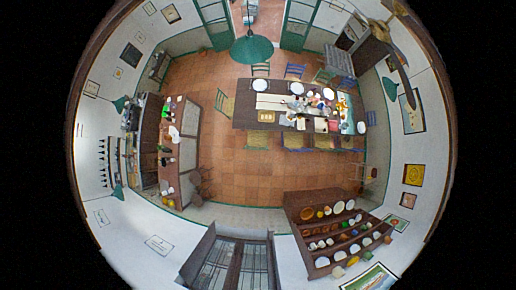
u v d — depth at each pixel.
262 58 0.716
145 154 1.977
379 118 1.957
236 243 1.320
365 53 1.752
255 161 2.585
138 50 1.232
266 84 1.952
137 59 1.357
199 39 2.338
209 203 2.278
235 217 1.886
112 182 0.837
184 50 2.636
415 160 0.723
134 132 1.733
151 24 1.004
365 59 1.844
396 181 1.182
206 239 1.042
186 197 1.902
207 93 2.744
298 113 1.921
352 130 1.894
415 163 0.711
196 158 2.380
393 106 1.412
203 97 2.734
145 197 1.489
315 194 2.125
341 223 1.291
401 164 1.133
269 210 2.270
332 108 1.934
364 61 1.914
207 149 2.609
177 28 1.639
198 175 1.908
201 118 2.636
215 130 2.651
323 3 1.045
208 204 2.220
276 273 0.710
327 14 1.320
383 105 1.758
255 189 2.523
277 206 2.464
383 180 1.620
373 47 1.355
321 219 1.626
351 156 2.584
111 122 1.017
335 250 0.737
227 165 2.575
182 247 0.781
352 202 1.580
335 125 1.879
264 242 1.400
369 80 2.129
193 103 2.182
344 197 1.734
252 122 1.906
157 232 0.803
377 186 1.781
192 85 2.776
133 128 1.645
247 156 2.596
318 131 1.891
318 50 2.694
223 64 2.832
